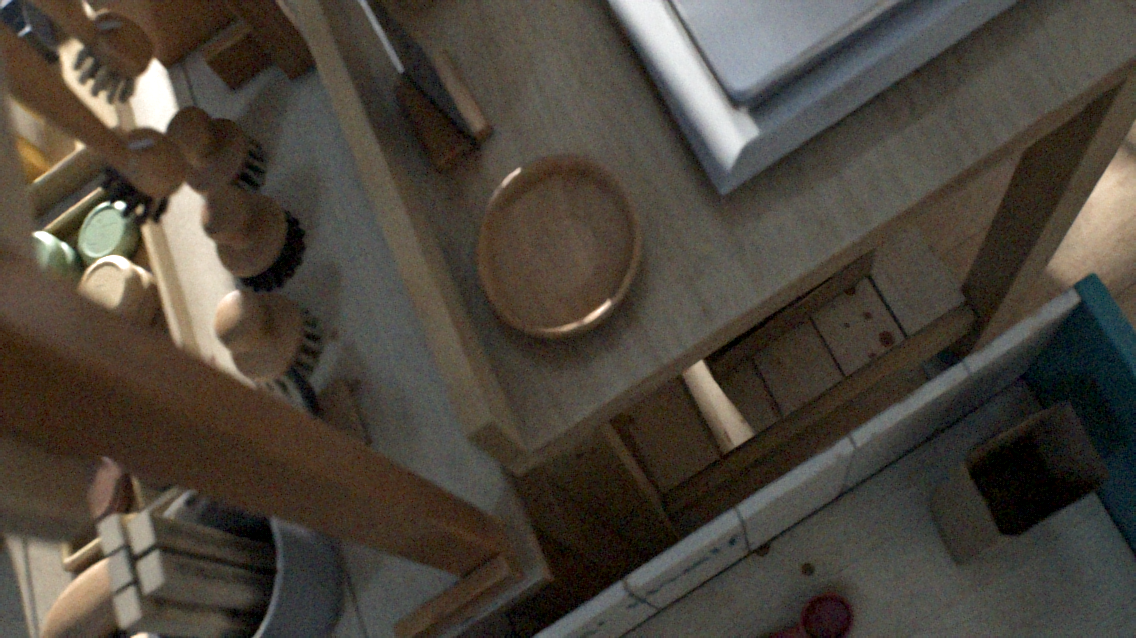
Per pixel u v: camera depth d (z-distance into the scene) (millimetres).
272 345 763
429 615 658
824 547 806
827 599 786
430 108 716
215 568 615
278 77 909
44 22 981
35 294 256
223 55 877
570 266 652
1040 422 683
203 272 859
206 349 832
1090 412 713
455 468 740
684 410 1270
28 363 251
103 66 632
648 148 674
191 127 805
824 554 804
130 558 566
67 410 276
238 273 804
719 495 1447
